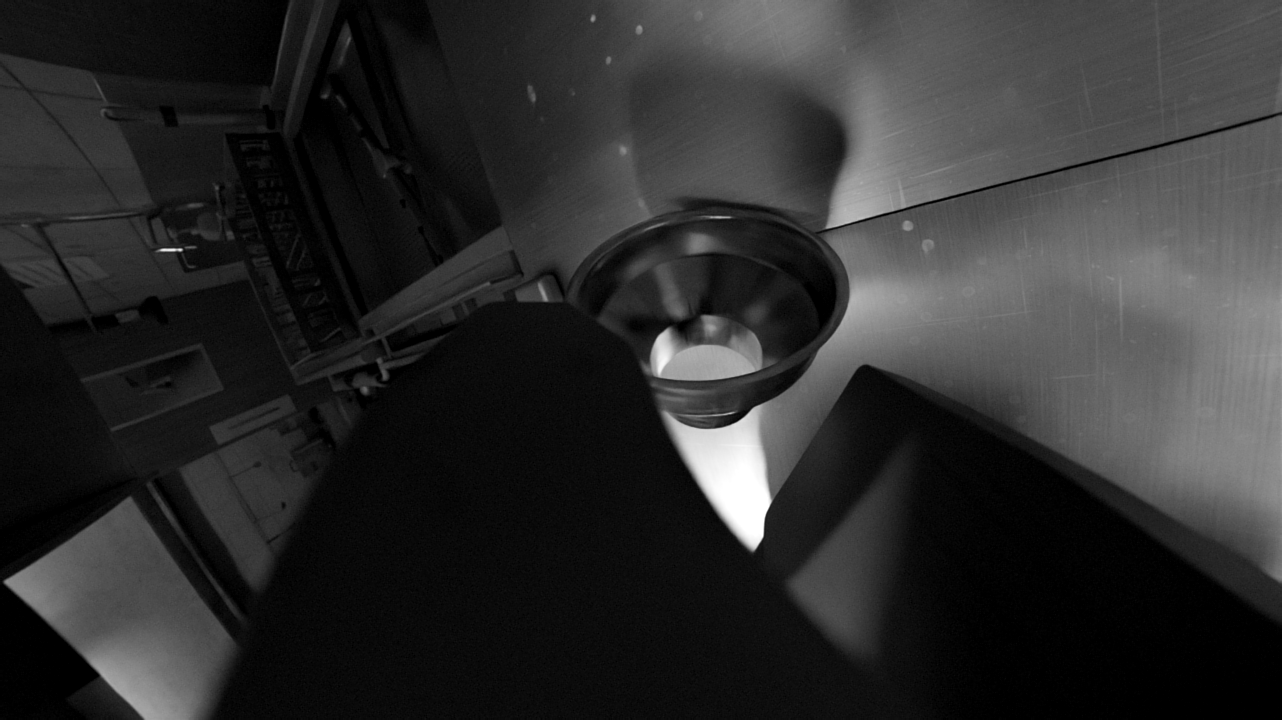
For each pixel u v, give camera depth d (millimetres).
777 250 209
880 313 198
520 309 55
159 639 1962
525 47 266
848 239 195
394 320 643
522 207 328
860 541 66
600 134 257
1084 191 132
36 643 1952
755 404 151
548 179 299
